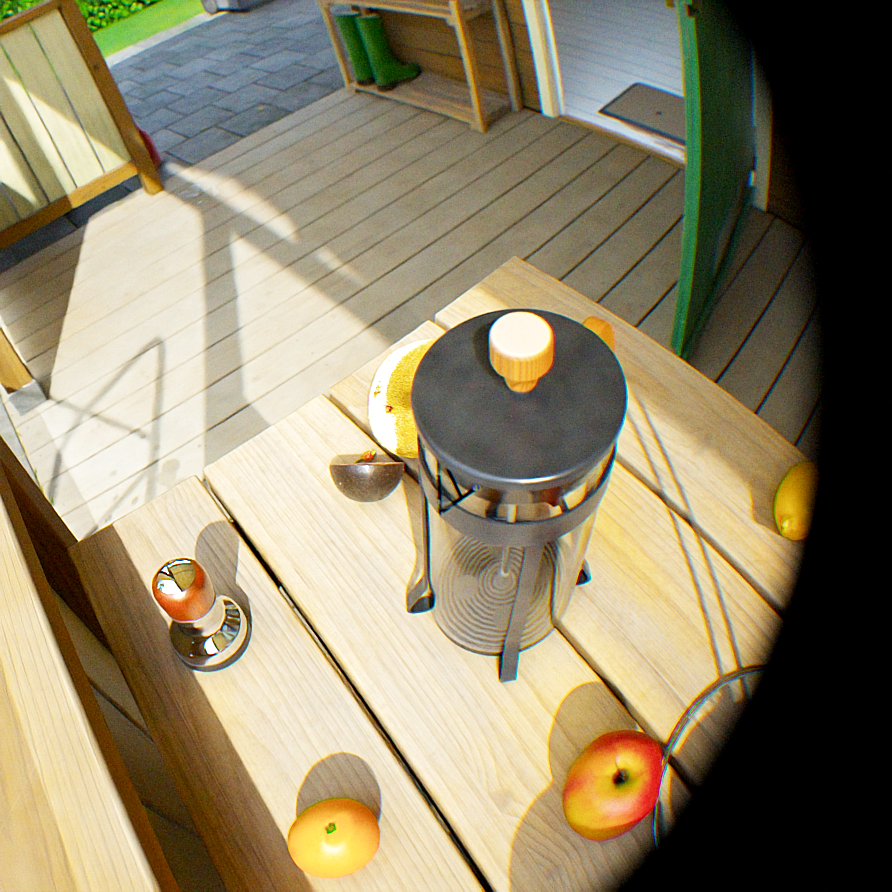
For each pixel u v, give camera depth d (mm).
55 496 1872
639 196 1573
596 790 201
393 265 1930
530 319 238
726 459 307
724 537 275
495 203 1903
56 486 1899
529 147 2021
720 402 336
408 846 273
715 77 774
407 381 487
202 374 1973
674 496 321
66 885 254
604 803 192
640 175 1628
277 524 491
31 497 621
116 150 2838
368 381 550
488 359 271
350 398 546
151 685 438
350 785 321
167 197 2891
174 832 472
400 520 440
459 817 270
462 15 1939
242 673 414
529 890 211
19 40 2500
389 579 412
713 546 284
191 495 552
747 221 1238
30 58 2549
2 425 2213
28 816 292
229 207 2605
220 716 397
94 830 273
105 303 2478
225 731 388
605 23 2437
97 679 590
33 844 278
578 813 205
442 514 278
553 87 1998
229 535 505
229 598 438
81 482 1869
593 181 1731
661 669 254
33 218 2882
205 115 3429
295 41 3804
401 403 472
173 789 581
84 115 2726
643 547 315
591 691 276
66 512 1811
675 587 282
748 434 303
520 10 1904
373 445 500
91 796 288
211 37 4558
